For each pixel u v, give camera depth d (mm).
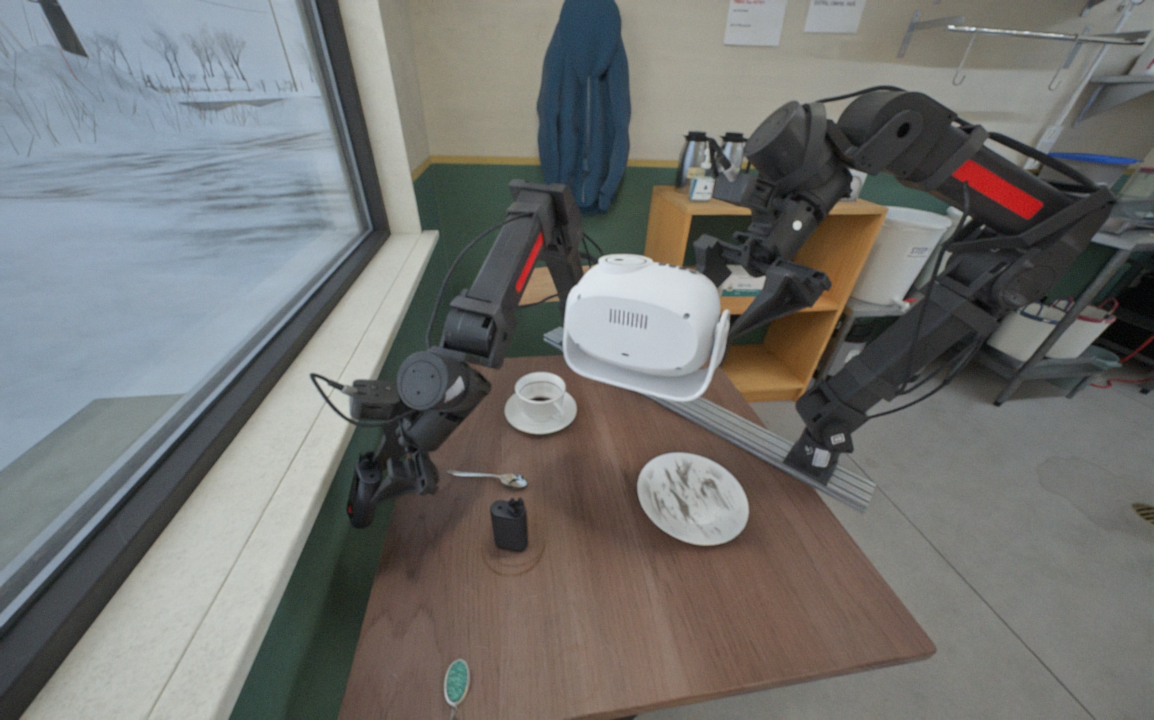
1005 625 1188
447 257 1738
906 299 1769
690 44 1434
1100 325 1916
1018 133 1802
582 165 1506
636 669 443
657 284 405
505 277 503
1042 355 1871
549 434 741
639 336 421
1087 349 2207
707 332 402
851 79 1576
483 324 473
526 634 468
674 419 787
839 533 592
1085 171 1717
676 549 562
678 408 792
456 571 526
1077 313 1745
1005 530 1456
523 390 776
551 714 409
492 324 471
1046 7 1535
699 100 1539
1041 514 1519
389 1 1067
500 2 1295
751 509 621
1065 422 1975
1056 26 1577
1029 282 442
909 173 395
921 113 366
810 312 1887
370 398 432
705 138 1464
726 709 1001
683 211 1406
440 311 1535
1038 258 426
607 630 475
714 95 1537
